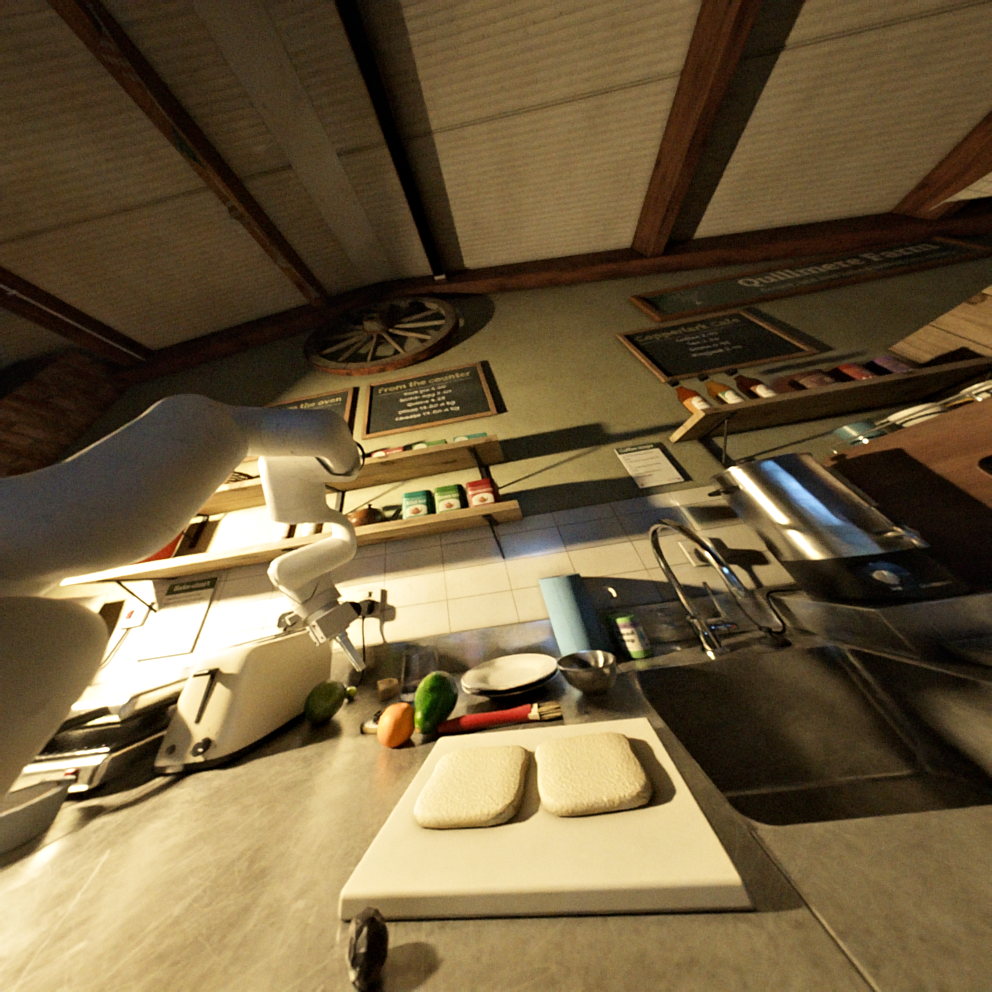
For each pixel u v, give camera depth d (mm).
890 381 799
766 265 1682
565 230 1823
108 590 1012
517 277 1914
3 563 141
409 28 1161
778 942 158
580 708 435
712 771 452
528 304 1848
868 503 573
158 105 1145
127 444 195
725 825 226
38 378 1617
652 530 662
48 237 1471
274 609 868
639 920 177
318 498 454
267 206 1661
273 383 1734
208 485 221
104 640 141
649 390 1202
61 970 198
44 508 149
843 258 1565
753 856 201
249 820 312
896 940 152
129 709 459
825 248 1629
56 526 148
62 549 147
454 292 2053
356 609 515
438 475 1099
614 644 678
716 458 949
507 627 734
